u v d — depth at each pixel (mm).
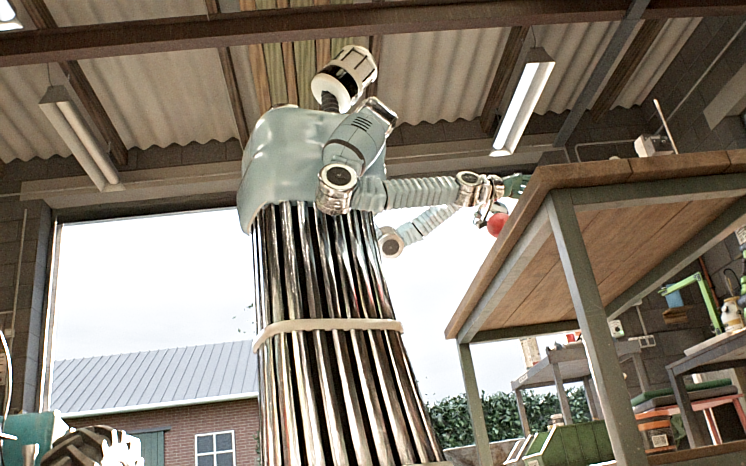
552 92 5436
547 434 1826
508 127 4999
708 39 4730
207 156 5410
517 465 1837
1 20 3303
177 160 5382
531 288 1825
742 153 1240
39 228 5060
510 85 5329
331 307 1404
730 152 1240
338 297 1448
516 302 1941
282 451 1277
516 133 5063
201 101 4992
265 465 1316
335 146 1423
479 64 5010
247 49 4460
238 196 1628
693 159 1226
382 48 4638
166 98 4833
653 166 1215
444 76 5036
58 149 5239
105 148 5339
